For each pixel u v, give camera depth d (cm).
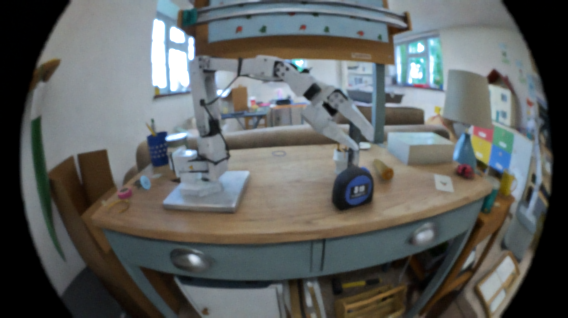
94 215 29.8
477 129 148.9
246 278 37.3
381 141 69.9
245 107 196.3
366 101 310.1
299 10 43.2
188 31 46.7
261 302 57.4
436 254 77.8
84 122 55.6
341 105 27.5
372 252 36.2
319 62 417.8
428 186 38.6
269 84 429.2
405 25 44.4
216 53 56.1
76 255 36.9
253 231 30.4
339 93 27.0
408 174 45.4
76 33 29.8
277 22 45.2
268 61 27.7
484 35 110.4
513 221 59.9
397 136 56.5
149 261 35.0
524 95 67.8
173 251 33.5
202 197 37.5
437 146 48.4
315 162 56.5
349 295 84.9
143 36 94.9
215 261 34.7
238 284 50.6
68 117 43.1
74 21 21.9
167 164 60.2
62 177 37.8
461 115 50.9
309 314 56.5
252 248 33.7
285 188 43.4
